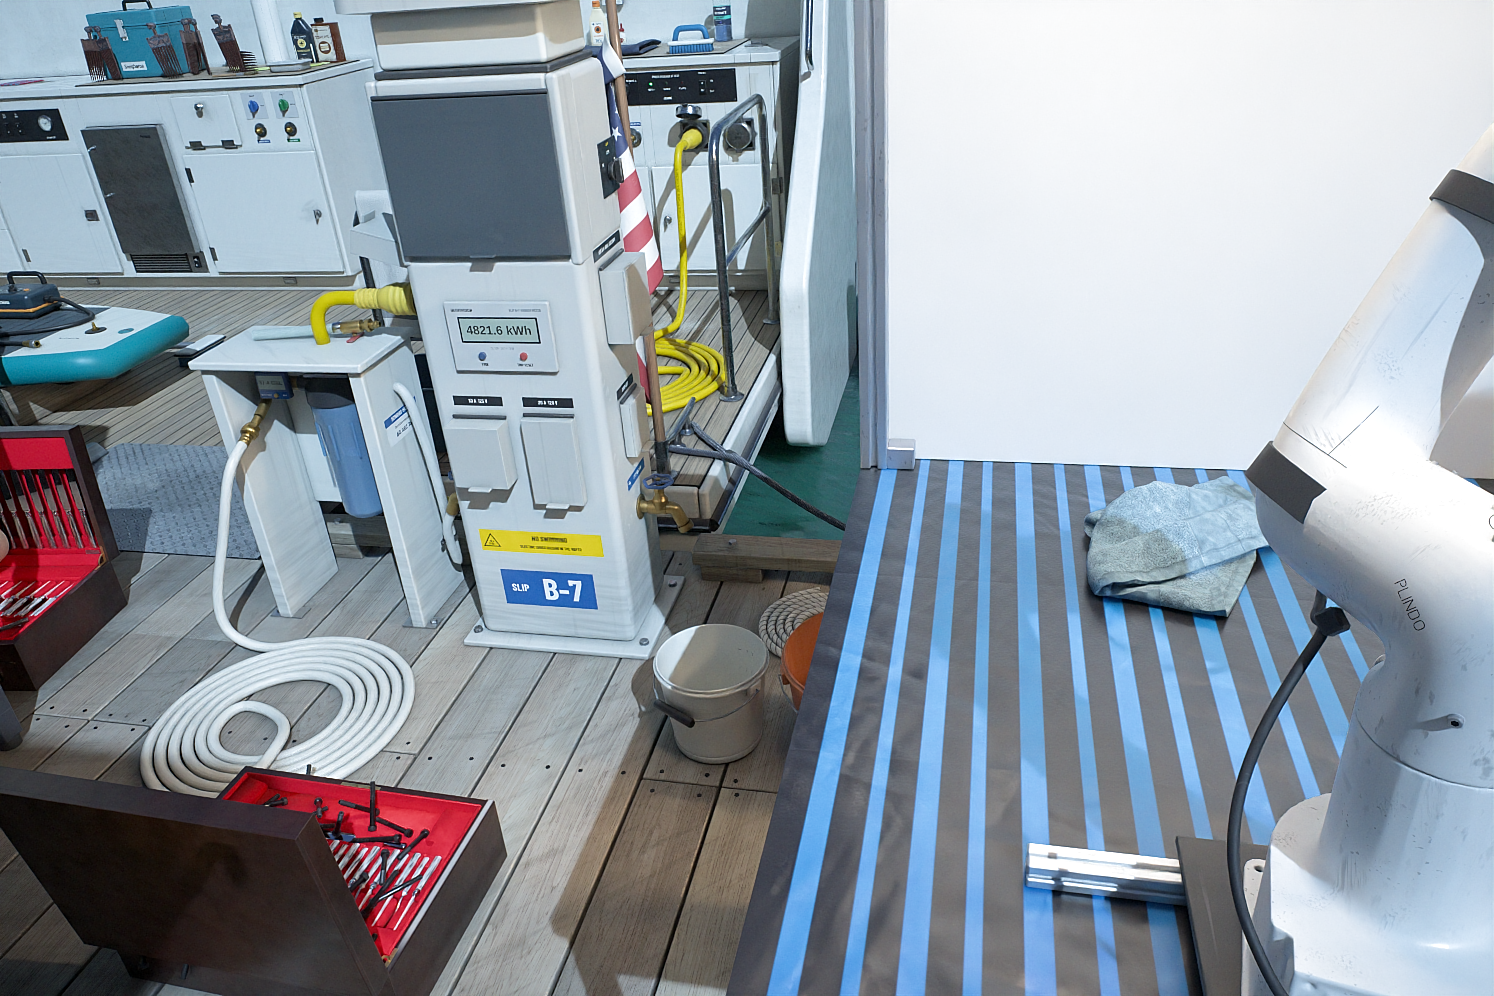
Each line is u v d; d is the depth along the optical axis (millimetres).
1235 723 797
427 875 1548
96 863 1336
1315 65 950
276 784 1751
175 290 4908
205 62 4433
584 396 1930
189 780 1906
